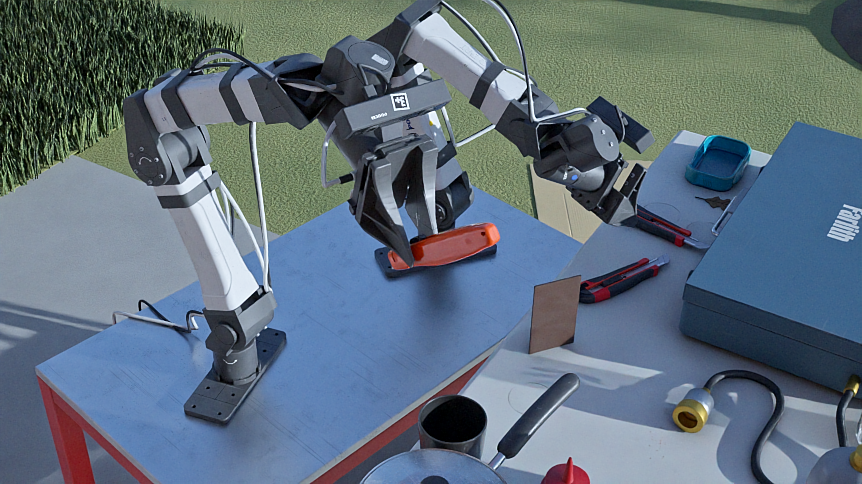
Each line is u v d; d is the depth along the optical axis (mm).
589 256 1745
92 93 3612
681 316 1571
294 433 1534
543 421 1311
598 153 1559
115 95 3429
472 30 1639
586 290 1652
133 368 1635
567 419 1455
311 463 1489
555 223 3054
